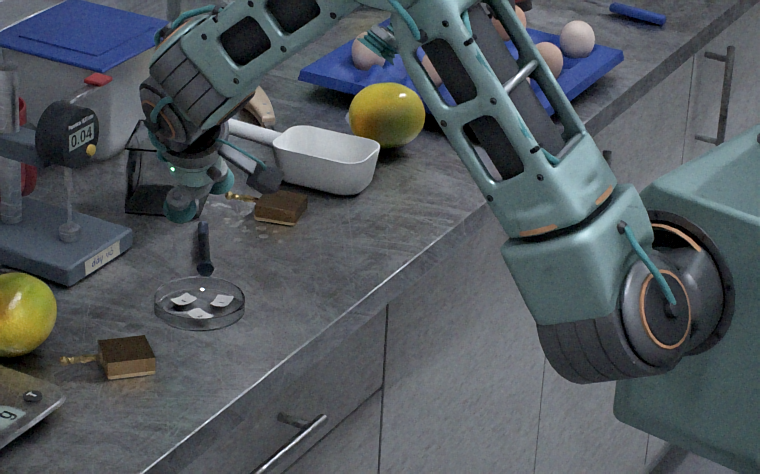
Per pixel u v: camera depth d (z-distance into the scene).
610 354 1.653
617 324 1.638
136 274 2.071
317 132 2.308
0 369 1.855
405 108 2.330
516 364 2.586
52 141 2.011
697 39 2.771
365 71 2.523
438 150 2.377
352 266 2.108
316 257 2.122
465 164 1.655
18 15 2.489
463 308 2.387
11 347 1.876
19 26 2.329
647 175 2.853
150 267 2.086
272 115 2.407
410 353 2.285
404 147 2.380
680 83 2.881
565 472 2.867
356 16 2.760
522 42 1.655
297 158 2.249
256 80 1.783
